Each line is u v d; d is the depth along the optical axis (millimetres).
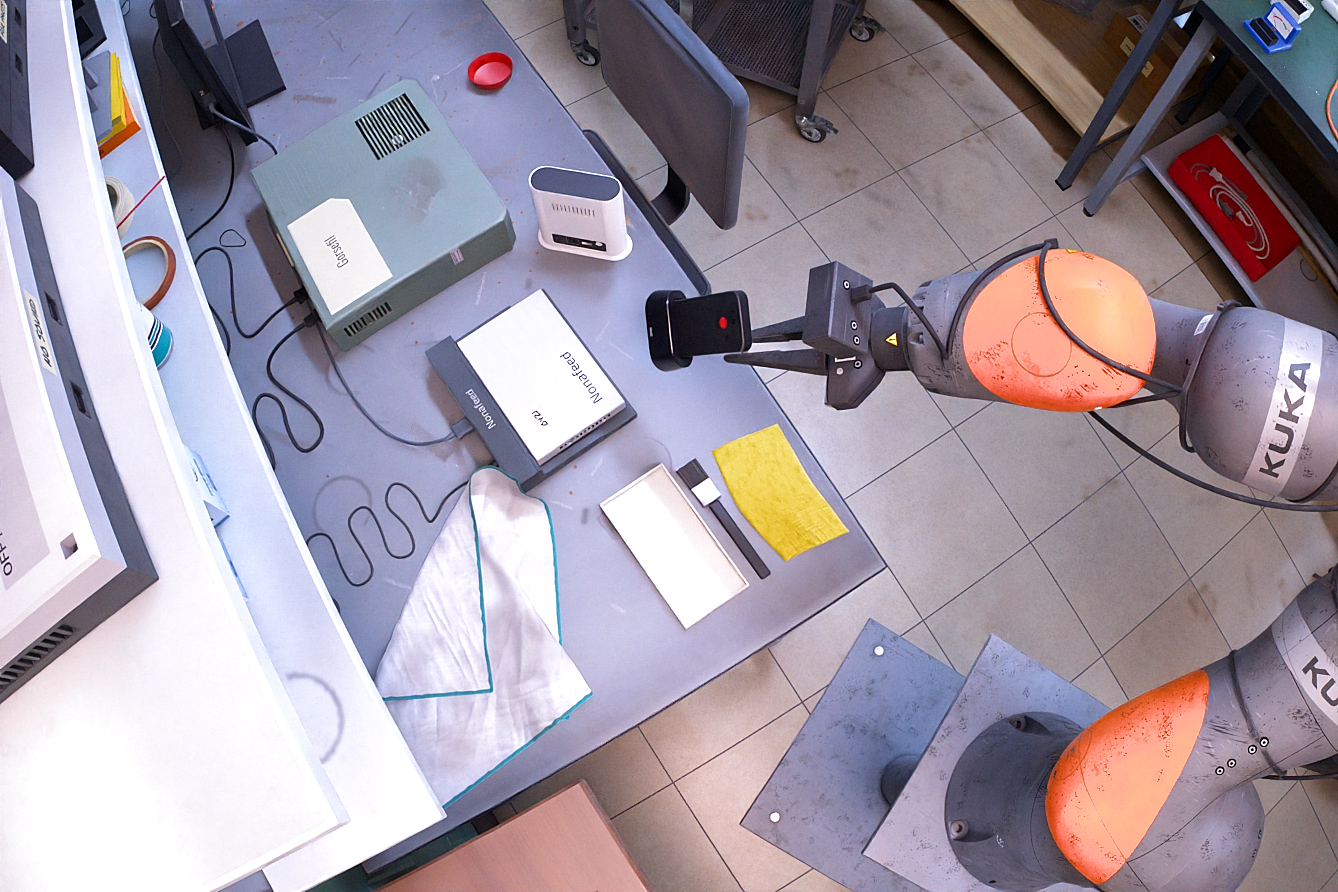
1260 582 1784
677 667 976
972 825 1010
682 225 2048
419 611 988
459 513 1005
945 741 1069
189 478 363
